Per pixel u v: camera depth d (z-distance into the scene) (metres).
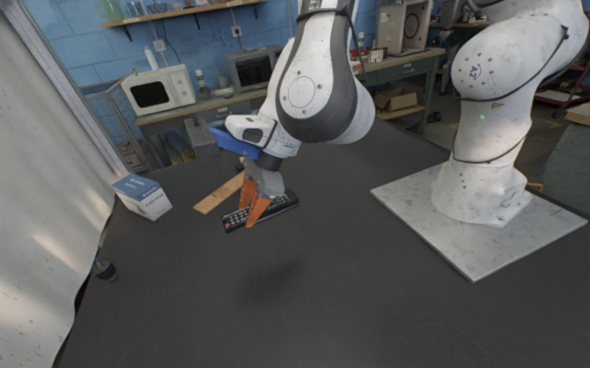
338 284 0.494
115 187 0.739
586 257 0.467
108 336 0.475
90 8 1.773
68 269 0.559
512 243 0.498
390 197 0.659
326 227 0.622
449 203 0.567
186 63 2.141
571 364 0.348
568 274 0.447
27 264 0.472
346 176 0.786
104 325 0.494
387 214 0.628
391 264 0.513
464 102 0.440
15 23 0.636
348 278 0.501
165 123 1.861
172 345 0.445
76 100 0.764
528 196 0.581
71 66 1.909
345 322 0.435
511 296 0.430
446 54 3.988
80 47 1.867
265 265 0.555
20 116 0.573
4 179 0.476
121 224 0.750
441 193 0.585
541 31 0.334
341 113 0.261
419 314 0.428
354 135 0.346
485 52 0.345
